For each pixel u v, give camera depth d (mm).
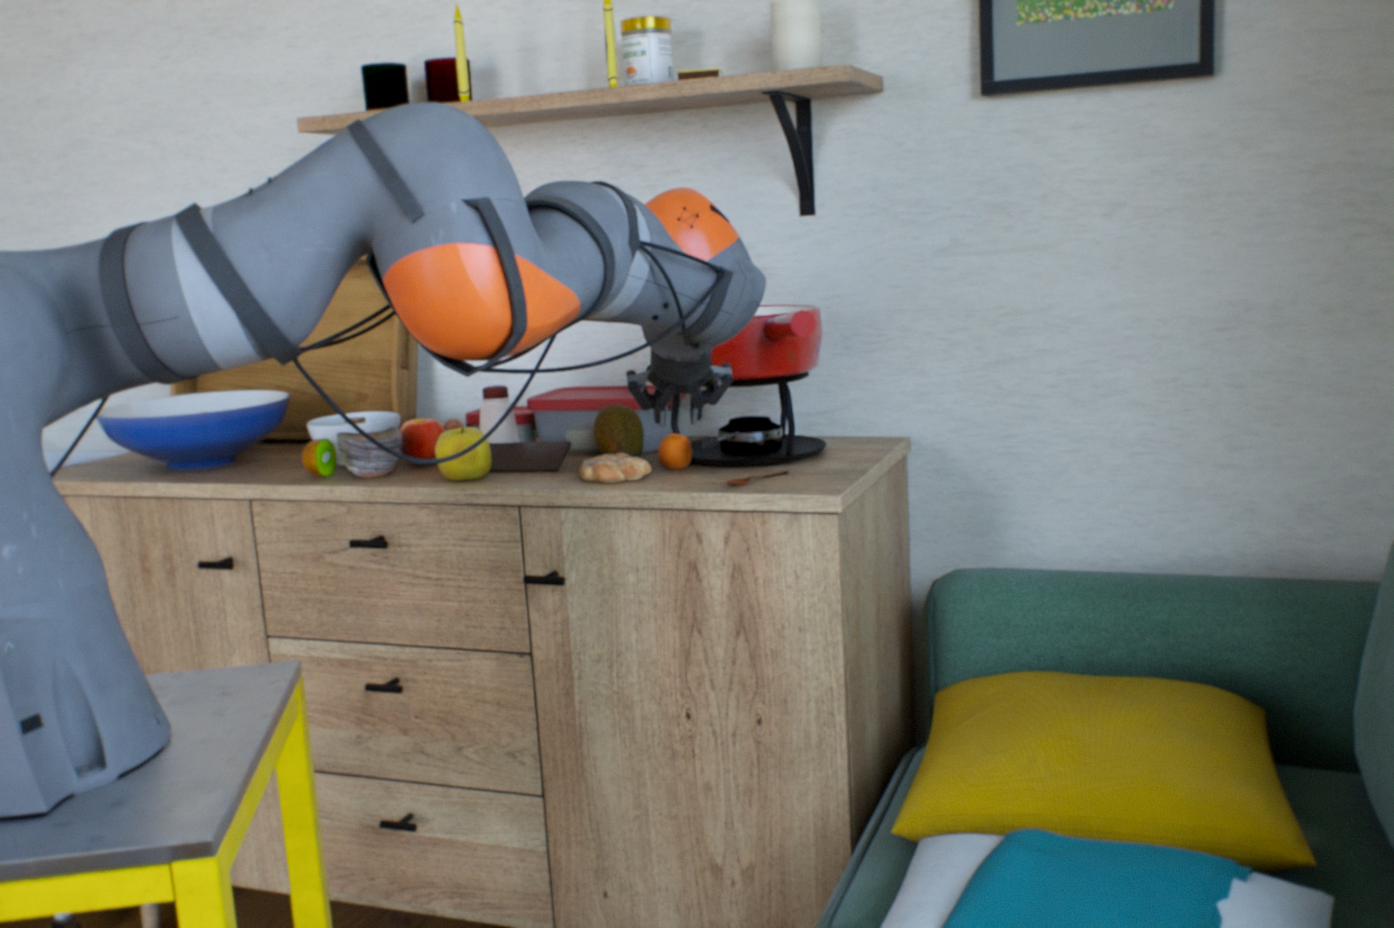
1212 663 1704
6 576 1068
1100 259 1835
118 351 1111
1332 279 1740
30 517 1072
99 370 1133
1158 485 1866
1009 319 1893
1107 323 1848
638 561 1699
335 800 1947
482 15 2084
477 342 1112
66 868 980
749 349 1750
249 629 1941
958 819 1400
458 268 1077
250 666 1393
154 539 1971
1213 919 1101
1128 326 1839
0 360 1034
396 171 1087
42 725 1071
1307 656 1662
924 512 1990
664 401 1674
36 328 1072
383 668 1871
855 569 1677
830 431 2017
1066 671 1774
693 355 1549
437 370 2235
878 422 1988
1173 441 1847
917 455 1977
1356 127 1697
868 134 1912
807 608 1631
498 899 1878
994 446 1935
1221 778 1375
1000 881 1155
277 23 2215
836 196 1945
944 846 1300
